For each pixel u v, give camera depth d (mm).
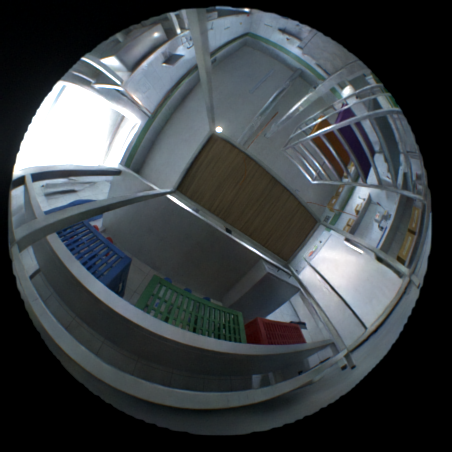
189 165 646
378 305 432
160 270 880
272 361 249
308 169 2391
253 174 685
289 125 2083
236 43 1036
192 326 293
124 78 388
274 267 840
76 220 135
